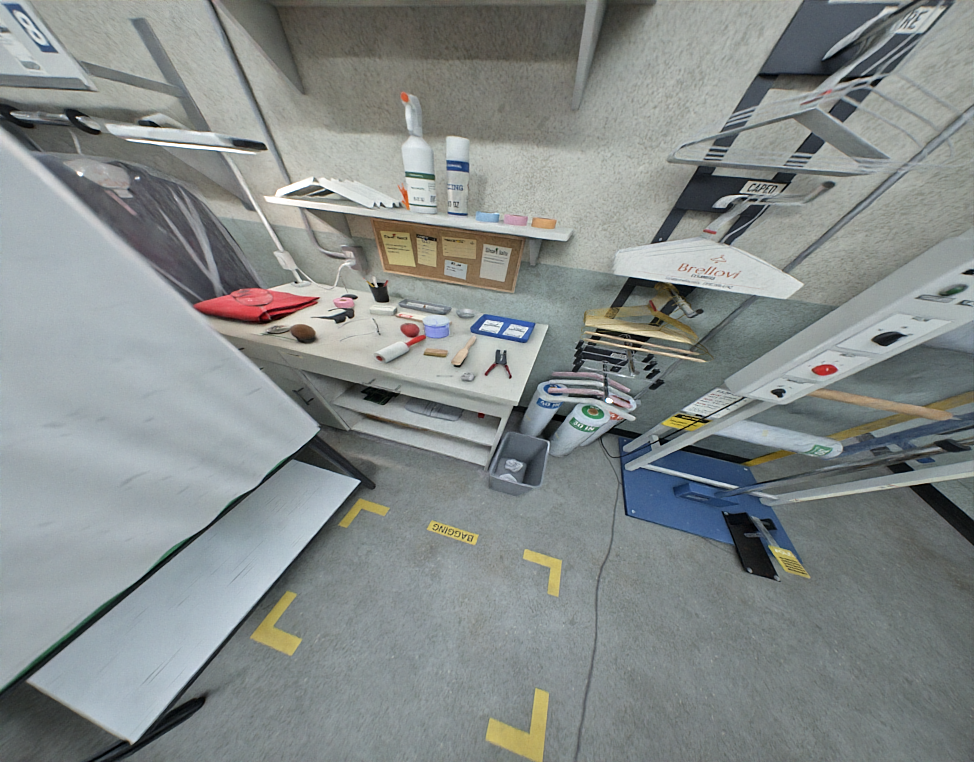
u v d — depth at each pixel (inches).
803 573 37.84
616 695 31.09
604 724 29.29
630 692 31.38
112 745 21.16
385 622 34.49
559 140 25.34
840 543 48.42
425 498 48.56
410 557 40.72
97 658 25.24
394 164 30.77
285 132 31.12
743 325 35.13
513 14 20.30
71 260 10.00
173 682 24.48
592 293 37.21
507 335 36.63
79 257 10.13
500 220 31.46
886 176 21.80
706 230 26.19
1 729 25.86
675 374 45.18
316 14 22.99
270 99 28.89
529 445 50.14
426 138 27.98
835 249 26.39
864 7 16.28
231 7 20.90
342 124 28.98
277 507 37.90
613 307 37.68
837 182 22.78
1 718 26.35
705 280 23.65
